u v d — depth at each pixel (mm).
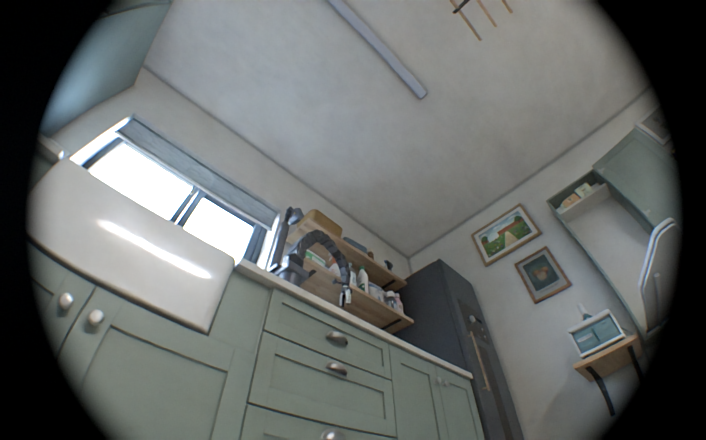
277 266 1254
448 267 2342
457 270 2786
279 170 2548
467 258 2773
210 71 2064
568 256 2037
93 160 1483
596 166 2003
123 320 601
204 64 2028
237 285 910
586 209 2073
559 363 1708
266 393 750
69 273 561
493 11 1814
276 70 2081
